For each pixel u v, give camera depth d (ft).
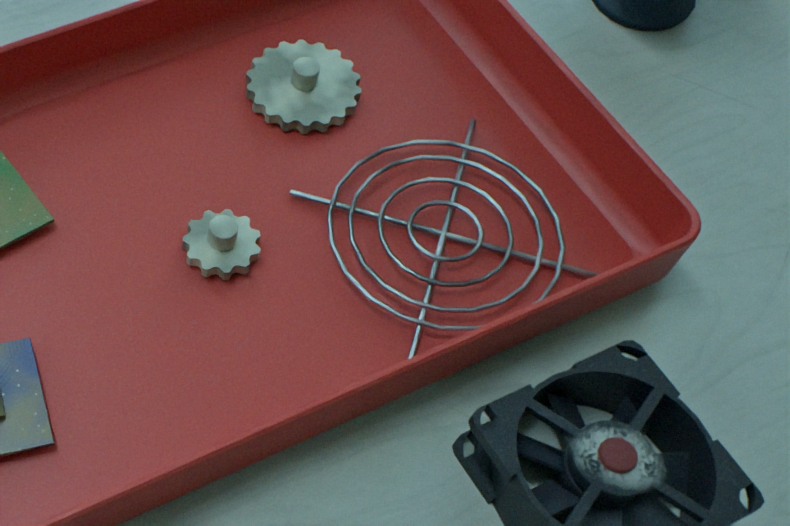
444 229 1.040
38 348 0.979
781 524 0.918
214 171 1.083
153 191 1.069
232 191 1.071
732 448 0.952
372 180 1.080
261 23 1.183
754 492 0.861
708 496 0.871
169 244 1.038
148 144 1.099
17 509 0.903
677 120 1.139
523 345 1.001
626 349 0.930
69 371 0.968
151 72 1.147
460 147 1.087
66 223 1.048
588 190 1.076
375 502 0.922
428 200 1.069
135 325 0.993
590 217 1.062
